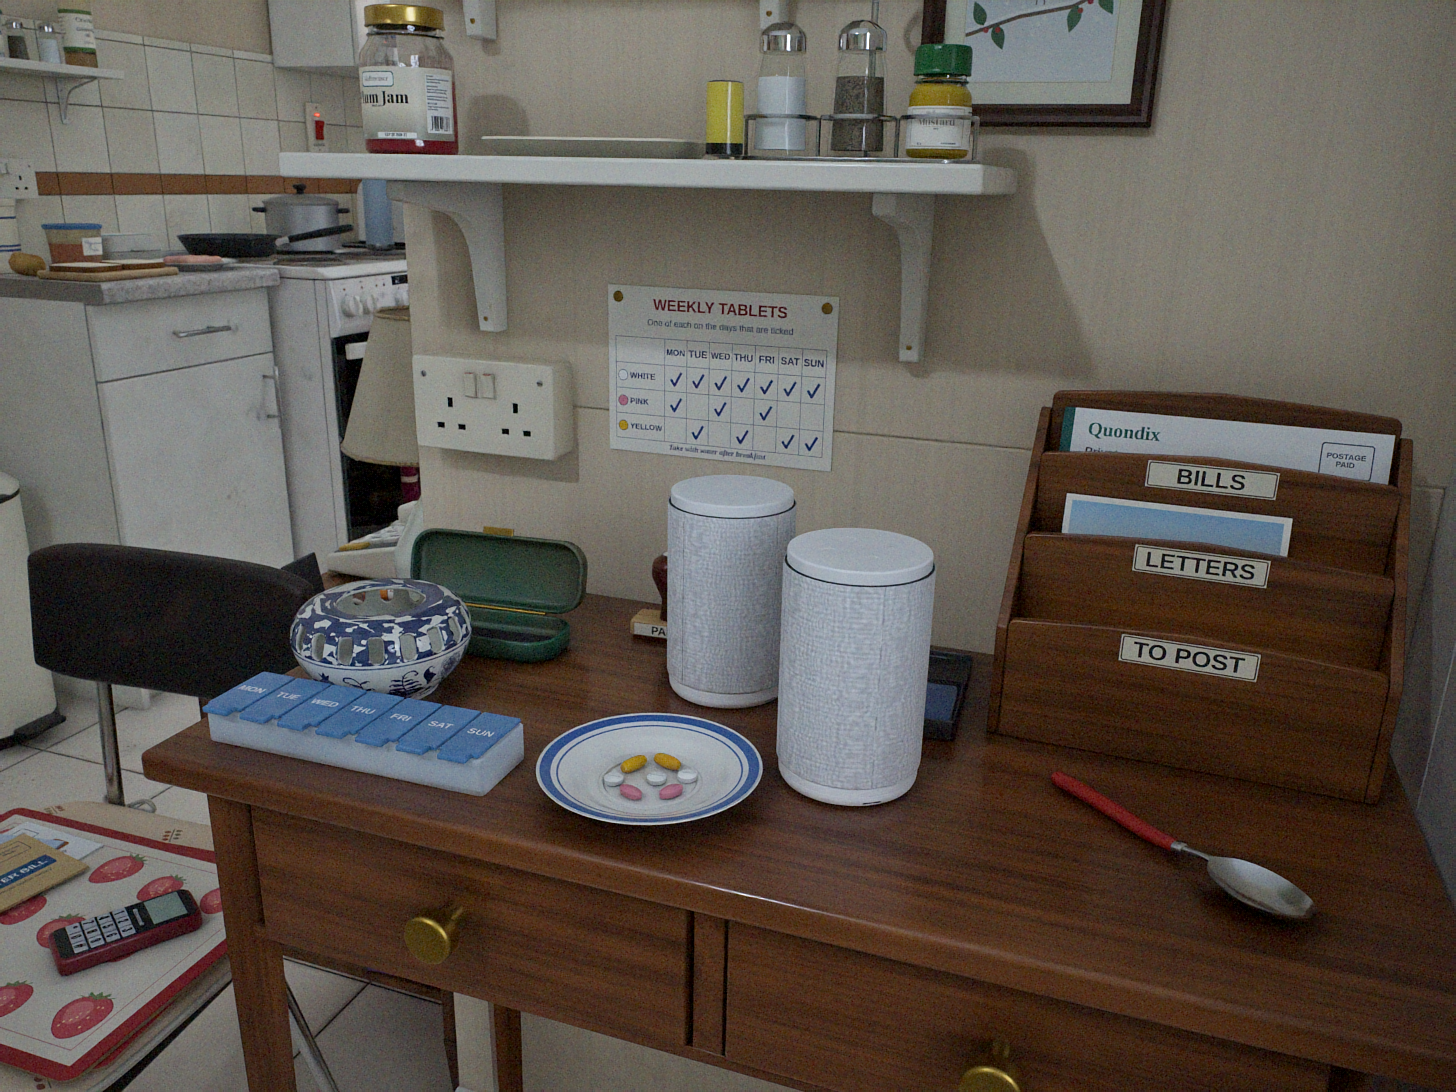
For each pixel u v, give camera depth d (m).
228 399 2.630
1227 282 0.838
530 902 0.710
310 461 2.830
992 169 0.728
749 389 0.986
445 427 1.058
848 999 0.649
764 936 0.657
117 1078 0.916
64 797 2.182
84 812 1.247
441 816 0.694
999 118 0.846
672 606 0.840
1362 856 0.674
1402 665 0.712
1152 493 0.813
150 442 2.436
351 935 0.774
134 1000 0.954
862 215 0.913
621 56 0.943
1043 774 0.760
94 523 2.424
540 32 0.960
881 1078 0.657
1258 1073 0.577
